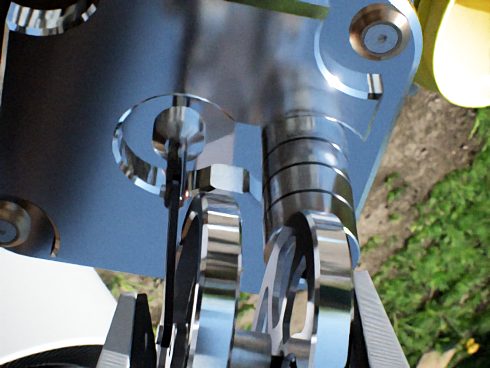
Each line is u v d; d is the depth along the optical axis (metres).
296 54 0.259
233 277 0.198
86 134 0.273
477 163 3.014
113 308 0.689
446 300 3.520
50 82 0.264
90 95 0.266
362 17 0.257
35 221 0.298
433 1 0.581
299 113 0.269
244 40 0.256
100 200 0.287
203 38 0.256
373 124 0.278
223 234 0.205
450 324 3.544
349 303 0.201
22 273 0.649
